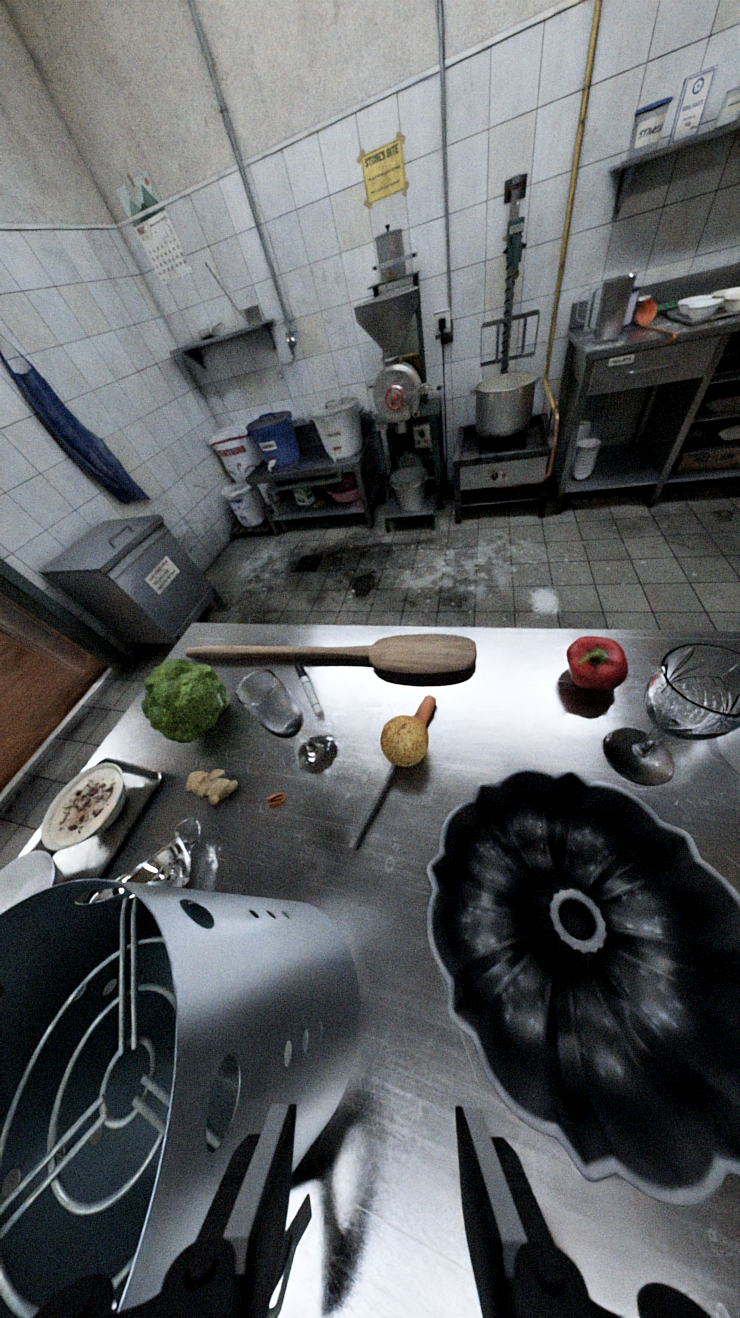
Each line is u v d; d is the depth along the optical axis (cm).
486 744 49.1
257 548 274.3
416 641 61.6
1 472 153.2
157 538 178.4
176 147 170.6
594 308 180.9
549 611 165.7
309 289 201.1
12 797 163.2
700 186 148.0
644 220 157.7
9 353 154.6
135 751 62.4
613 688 47.4
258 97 154.4
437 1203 26.5
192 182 178.4
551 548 195.7
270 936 25.1
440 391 226.5
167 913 18.4
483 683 55.8
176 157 173.1
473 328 199.0
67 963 24.2
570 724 48.3
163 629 184.1
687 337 142.9
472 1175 7.7
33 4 148.4
